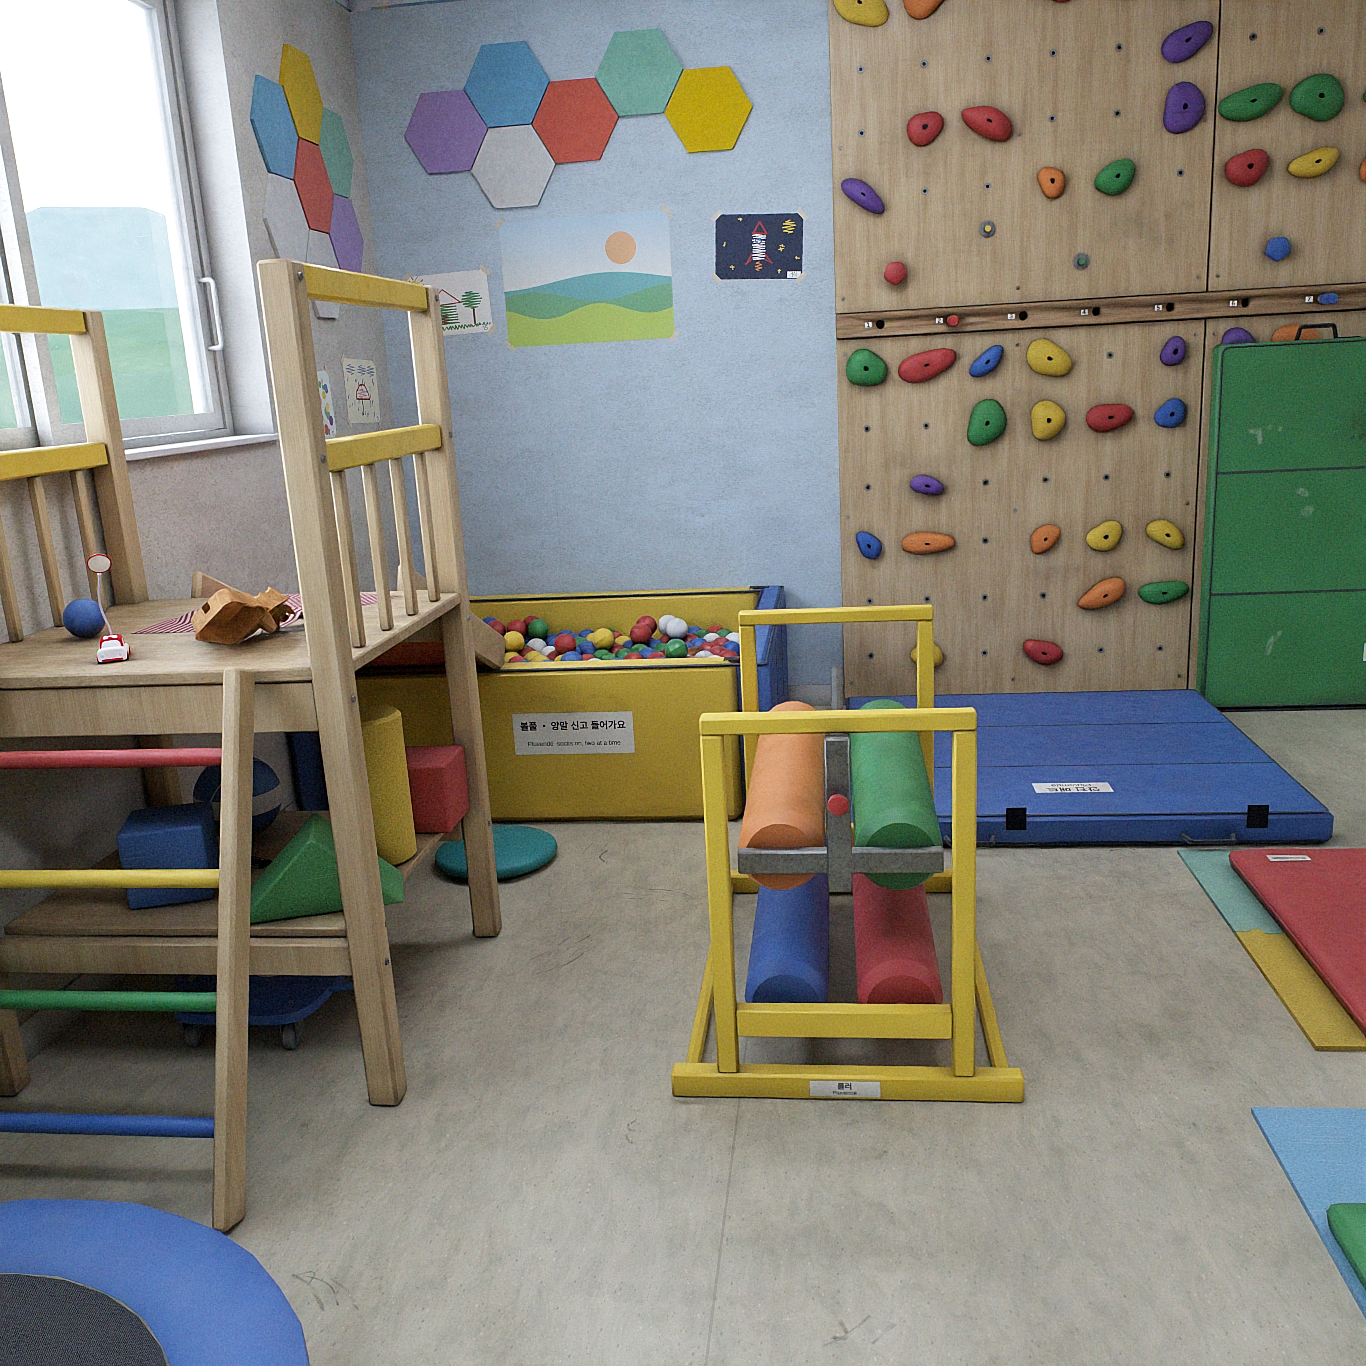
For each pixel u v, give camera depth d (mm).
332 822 2037
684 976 2580
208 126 3321
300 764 3546
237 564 3286
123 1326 1395
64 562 2547
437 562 2589
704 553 4470
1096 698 4130
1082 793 3256
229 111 3304
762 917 2384
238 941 1896
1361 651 4086
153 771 2796
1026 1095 2098
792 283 4194
